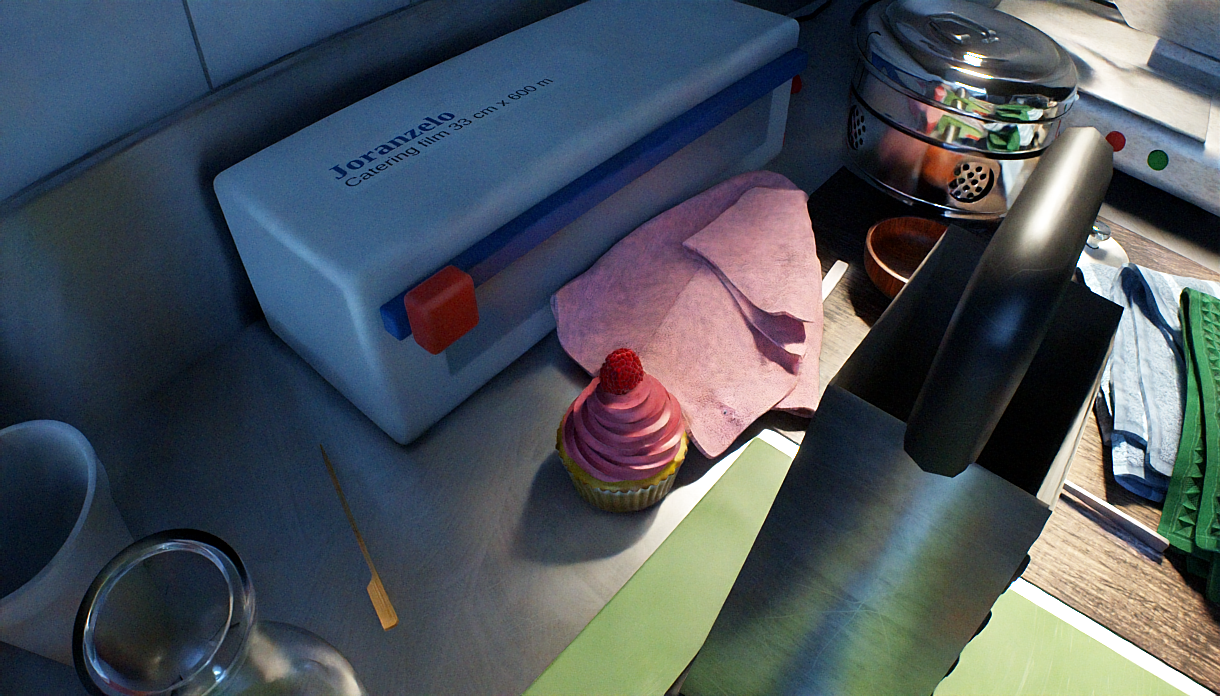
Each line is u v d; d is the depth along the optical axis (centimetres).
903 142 48.6
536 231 36.5
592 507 36.3
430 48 46.9
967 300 11.8
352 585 33.0
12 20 27.2
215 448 38.6
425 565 33.9
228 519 35.3
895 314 17.8
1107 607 31.2
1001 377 11.5
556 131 38.7
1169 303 41.8
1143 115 52.4
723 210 52.4
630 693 28.5
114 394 39.2
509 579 33.5
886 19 48.4
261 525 35.2
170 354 41.5
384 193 34.7
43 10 28.1
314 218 33.4
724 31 49.0
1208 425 33.3
